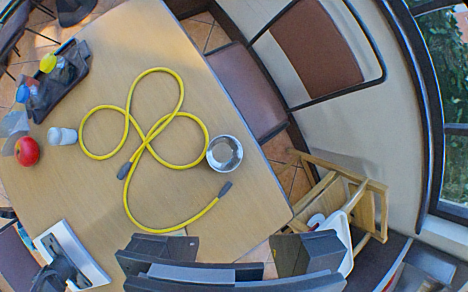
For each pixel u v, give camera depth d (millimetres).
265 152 1149
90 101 263
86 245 288
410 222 450
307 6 302
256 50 892
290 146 1193
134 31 263
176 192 329
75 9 589
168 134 313
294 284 52
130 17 253
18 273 191
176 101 309
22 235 533
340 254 68
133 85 278
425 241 347
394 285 537
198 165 334
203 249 358
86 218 285
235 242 375
